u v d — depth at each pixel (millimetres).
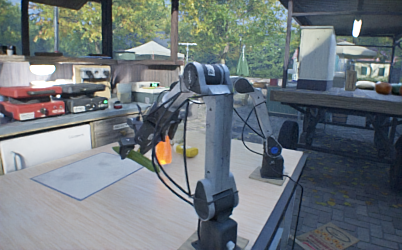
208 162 522
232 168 1087
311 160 3381
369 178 2783
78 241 574
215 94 480
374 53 8048
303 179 2749
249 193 865
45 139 1212
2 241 531
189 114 5789
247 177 999
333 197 2344
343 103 2056
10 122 1121
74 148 1368
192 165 1104
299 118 6461
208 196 510
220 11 19353
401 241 1626
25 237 561
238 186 916
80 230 617
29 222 623
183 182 932
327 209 2118
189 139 1523
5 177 872
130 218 688
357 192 2435
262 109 934
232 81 915
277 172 958
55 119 1231
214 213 523
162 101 652
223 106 492
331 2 2720
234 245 532
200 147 1370
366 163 3285
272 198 835
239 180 968
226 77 534
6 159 1051
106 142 1536
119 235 611
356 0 2531
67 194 790
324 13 2398
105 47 2464
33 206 703
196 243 582
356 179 2753
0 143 1026
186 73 518
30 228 599
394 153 1926
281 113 6773
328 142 4358
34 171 950
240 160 1191
